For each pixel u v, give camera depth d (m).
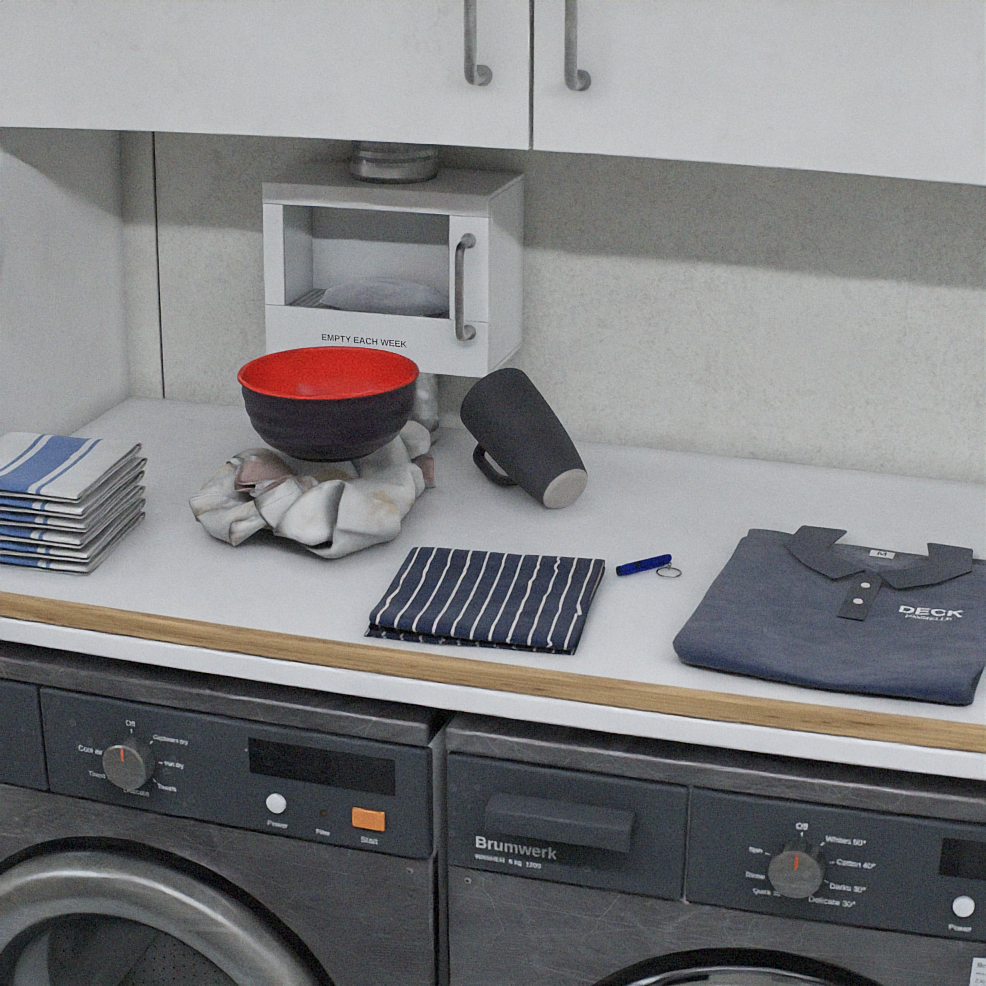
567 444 2.050
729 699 1.597
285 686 1.746
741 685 1.669
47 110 1.946
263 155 2.273
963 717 1.609
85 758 1.798
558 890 1.698
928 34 1.668
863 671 1.664
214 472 2.163
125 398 2.417
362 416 1.882
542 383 2.264
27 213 2.132
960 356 2.107
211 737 1.746
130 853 1.816
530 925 1.719
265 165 2.277
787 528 2.014
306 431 1.881
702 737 1.614
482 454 2.153
